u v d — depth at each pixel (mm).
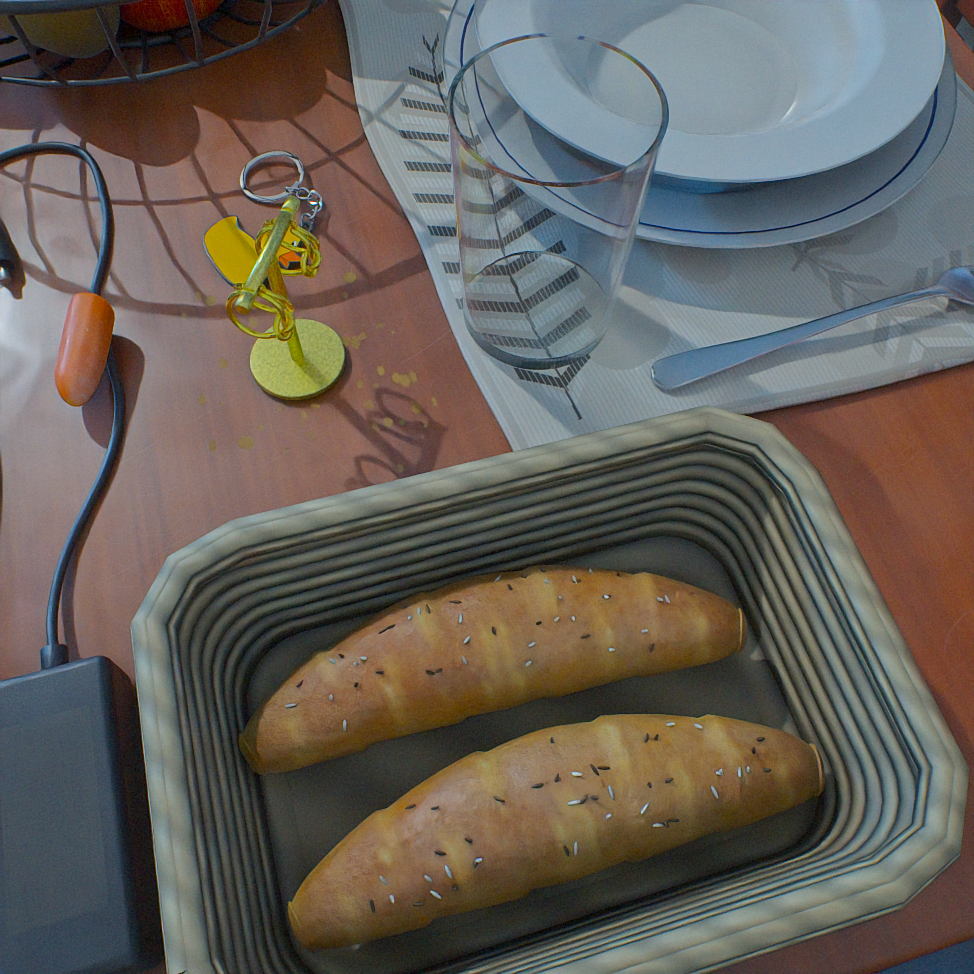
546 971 227
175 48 478
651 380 381
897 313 398
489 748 308
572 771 266
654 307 400
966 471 366
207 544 277
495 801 261
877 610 269
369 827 265
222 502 358
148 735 252
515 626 286
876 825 267
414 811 264
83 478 363
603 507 319
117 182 435
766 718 312
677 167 380
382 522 287
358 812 298
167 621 268
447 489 287
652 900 278
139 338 394
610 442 294
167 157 443
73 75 469
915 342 391
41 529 352
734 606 328
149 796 247
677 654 294
